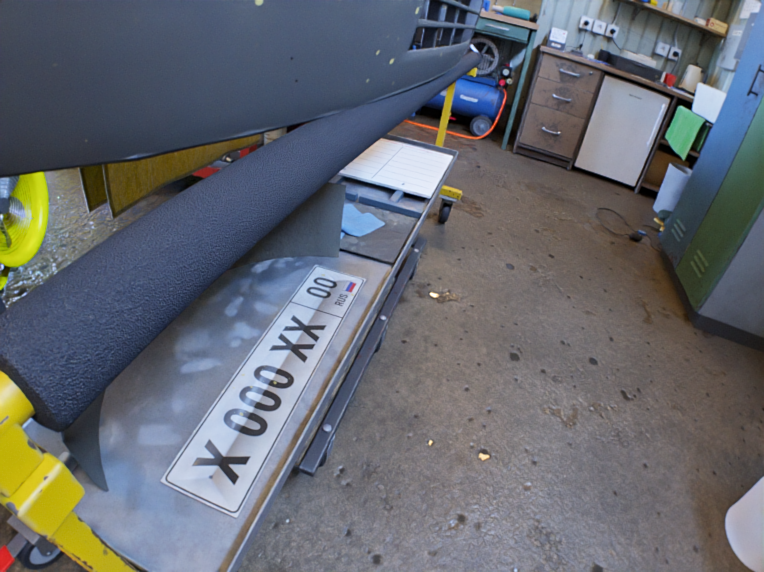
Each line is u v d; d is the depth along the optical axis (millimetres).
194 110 249
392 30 361
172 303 184
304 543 689
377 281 850
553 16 2586
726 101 1385
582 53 2473
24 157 206
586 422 1002
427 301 1311
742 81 1267
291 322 717
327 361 663
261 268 829
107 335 149
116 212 492
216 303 729
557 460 902
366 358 956
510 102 3046
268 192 253
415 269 1358
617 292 1530
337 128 350
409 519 757
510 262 1574
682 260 1569
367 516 751
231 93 259
